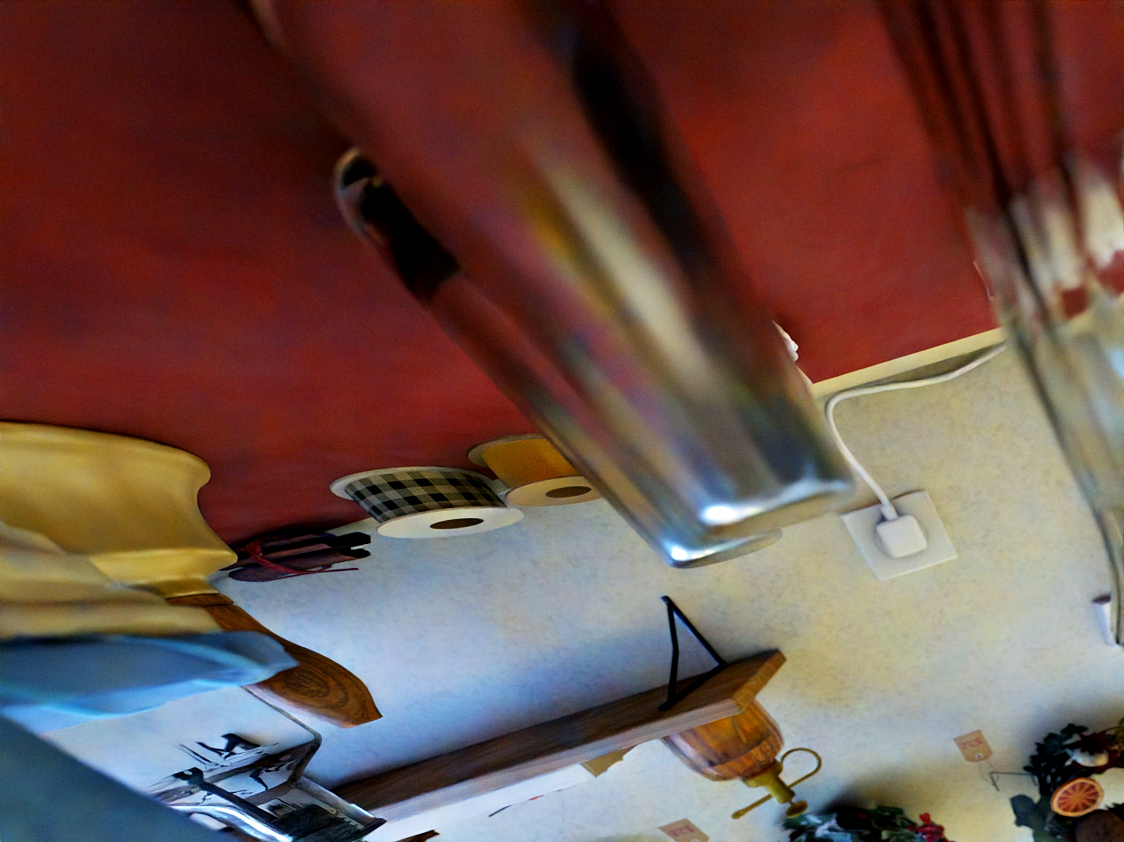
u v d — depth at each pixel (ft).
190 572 0.527
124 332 0.367
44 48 0.218
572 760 0.887
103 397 0.422
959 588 1.297
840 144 0.396
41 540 0.321
